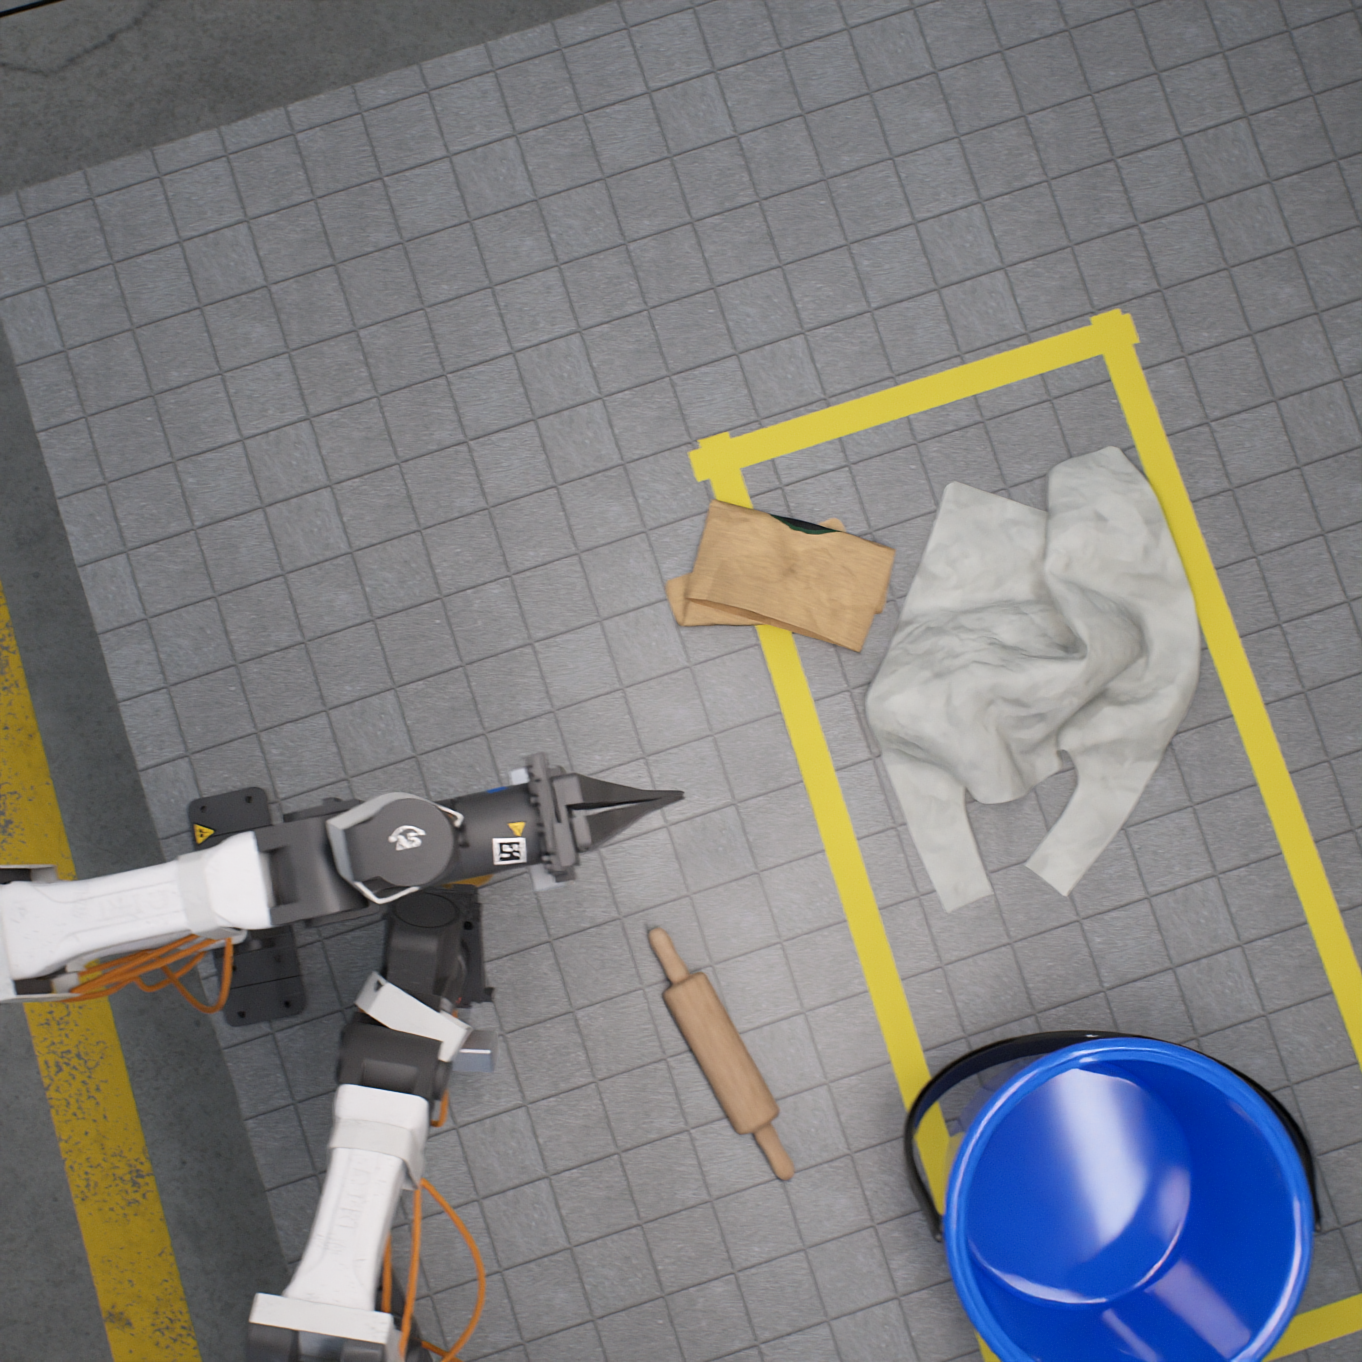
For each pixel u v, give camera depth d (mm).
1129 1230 1858
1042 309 1945
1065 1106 1868
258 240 1953
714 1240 1865
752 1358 1855
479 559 1924
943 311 1945
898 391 1938
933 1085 1766
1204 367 1940
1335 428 1934
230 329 1945
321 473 1932
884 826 1900
